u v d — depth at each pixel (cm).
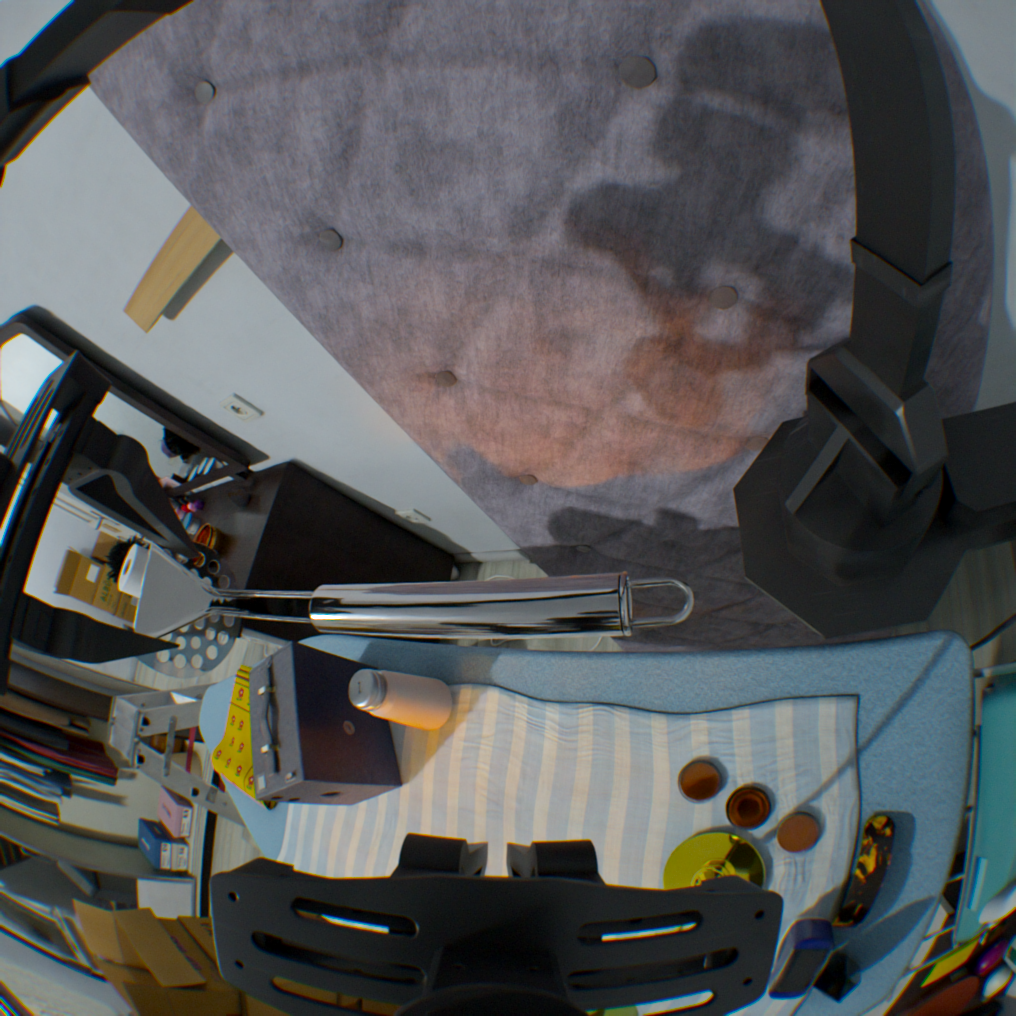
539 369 46.6
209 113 28.0
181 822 172.6
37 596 252.8
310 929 7.5
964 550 25.7
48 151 32.6
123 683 202.4
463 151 30.3
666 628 99.2
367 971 8.0
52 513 275.1
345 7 20.3
